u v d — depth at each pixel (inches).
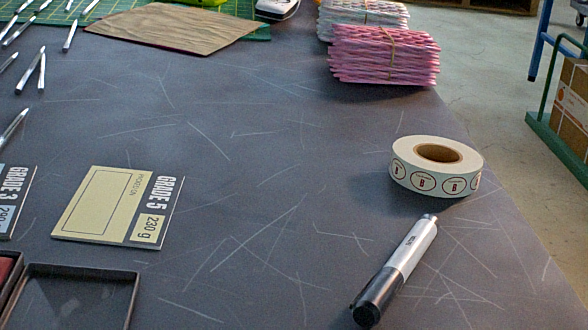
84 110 27.49
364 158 26.17
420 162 24.19
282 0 42.89
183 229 20.47
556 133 122.85
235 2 45.38
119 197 21.52
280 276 18.88
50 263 18.23
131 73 31.79
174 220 20.86
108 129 26.12
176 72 32.50
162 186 22.44
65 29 36.99
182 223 20.76
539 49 153.58
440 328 17.53
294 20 43.17
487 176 25.89
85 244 19.21
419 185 24.03
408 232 21.66
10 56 31.63
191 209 21.54
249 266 19.15
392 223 22.06
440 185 23.82
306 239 20.70
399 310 18.05
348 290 18.63
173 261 18.97
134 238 19.58
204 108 28.91
